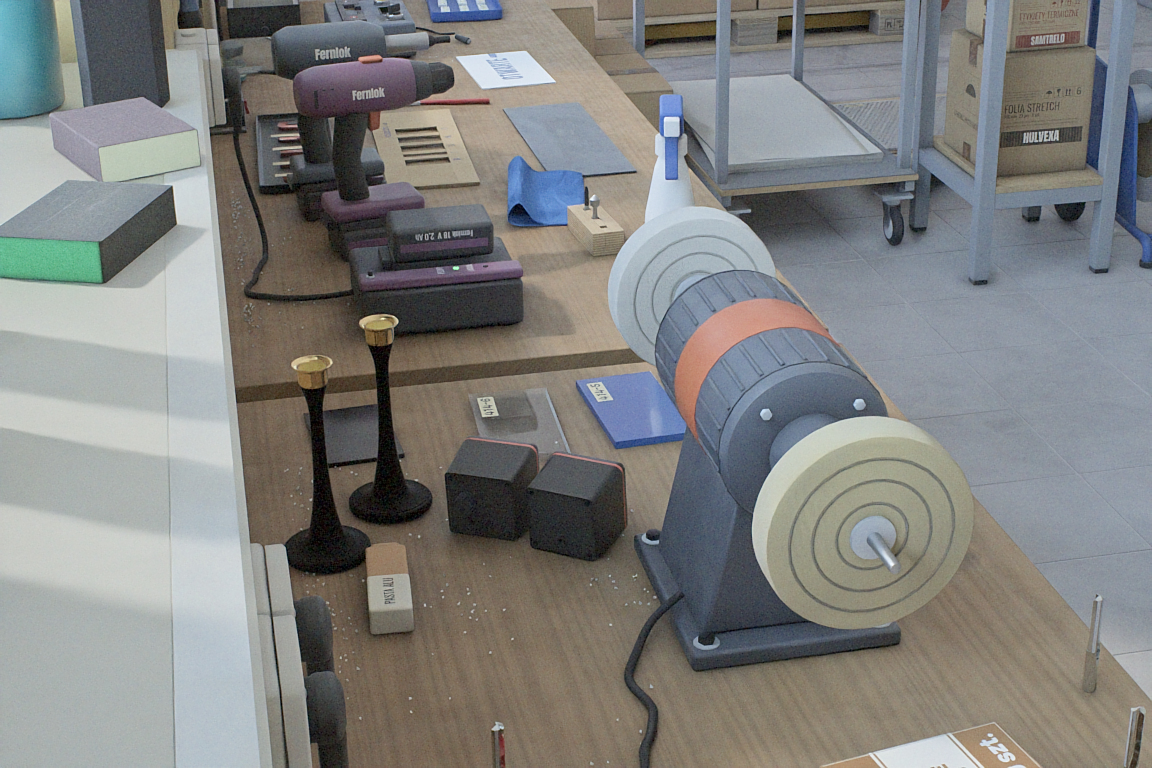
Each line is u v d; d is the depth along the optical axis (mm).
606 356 2013
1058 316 4362
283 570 1069
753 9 6615
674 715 1383
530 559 1600
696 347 1446
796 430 1338
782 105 5212
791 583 1250
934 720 1370
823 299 4487
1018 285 4547
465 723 1379
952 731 1357
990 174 4435
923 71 4728
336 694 999
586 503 1566
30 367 945
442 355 2005
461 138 2735
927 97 4758
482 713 1390
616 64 4967
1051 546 3373
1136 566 3302
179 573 751
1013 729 1358
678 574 1524
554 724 1376
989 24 4297
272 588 1051
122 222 1068
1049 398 3951
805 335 1399
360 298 2029
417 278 2025
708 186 4759
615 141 2706
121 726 654
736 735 1359
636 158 2630
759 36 6647
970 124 4600
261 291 2188
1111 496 3544
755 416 1343
